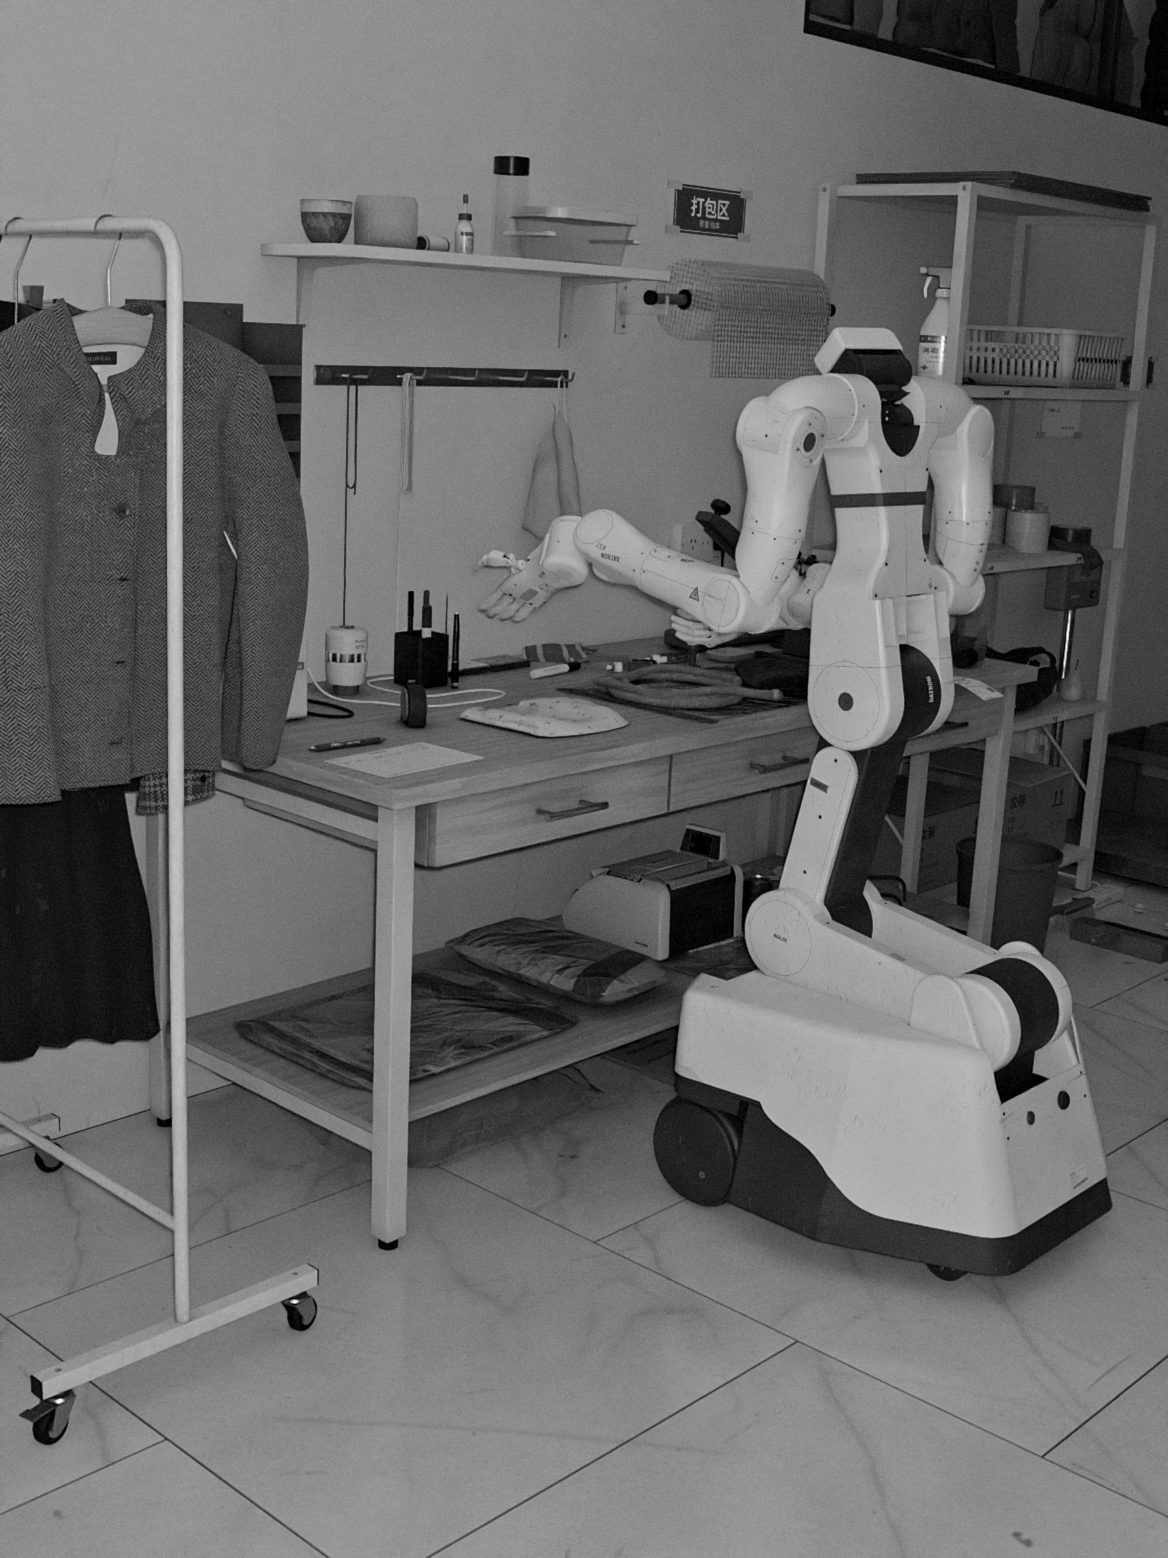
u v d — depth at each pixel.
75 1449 2.318
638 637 4.062
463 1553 2.159
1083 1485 2.341
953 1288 2.830
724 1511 2.261
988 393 4.128
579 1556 2.164
